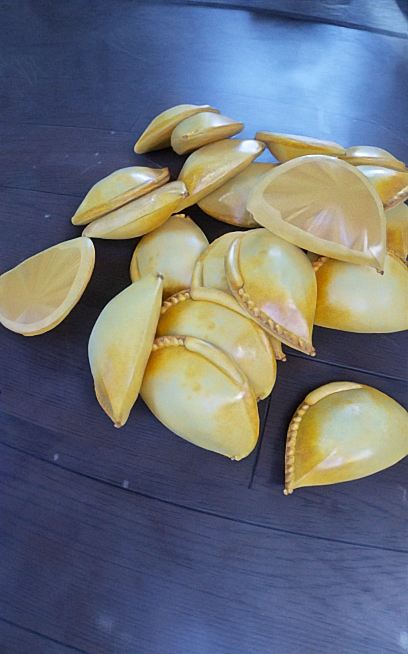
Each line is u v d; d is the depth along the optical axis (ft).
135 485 1.082
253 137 1.780
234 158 1.395
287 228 1.114
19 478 1.075
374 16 2.580
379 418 1.047
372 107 1.961
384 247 1.092
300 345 1.073
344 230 1.093
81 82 2.052
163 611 0.918
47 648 0.864
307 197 1.101
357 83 2.083
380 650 0.869
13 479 1.072
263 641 0.883
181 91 1.976
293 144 1.348
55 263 1.233
